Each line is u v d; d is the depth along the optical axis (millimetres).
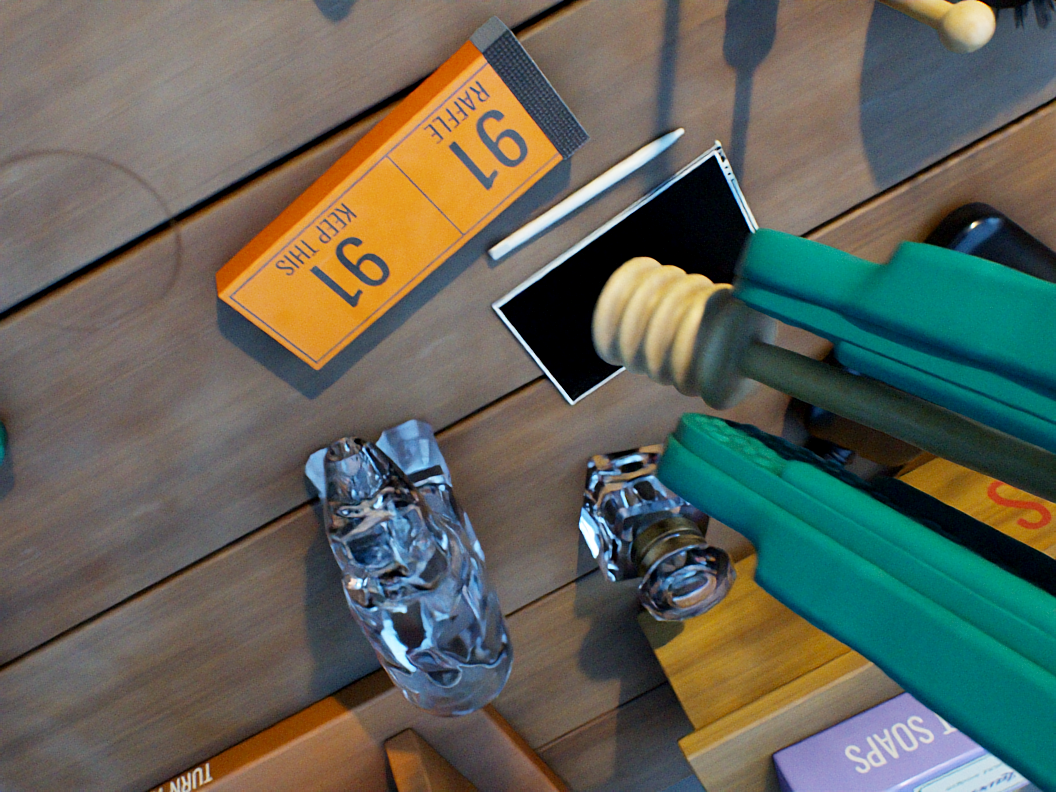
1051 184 414
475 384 386
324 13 279
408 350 365
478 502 430
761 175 364
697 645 476
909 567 104
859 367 114
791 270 122
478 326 368
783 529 117
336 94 295
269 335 342
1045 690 90
